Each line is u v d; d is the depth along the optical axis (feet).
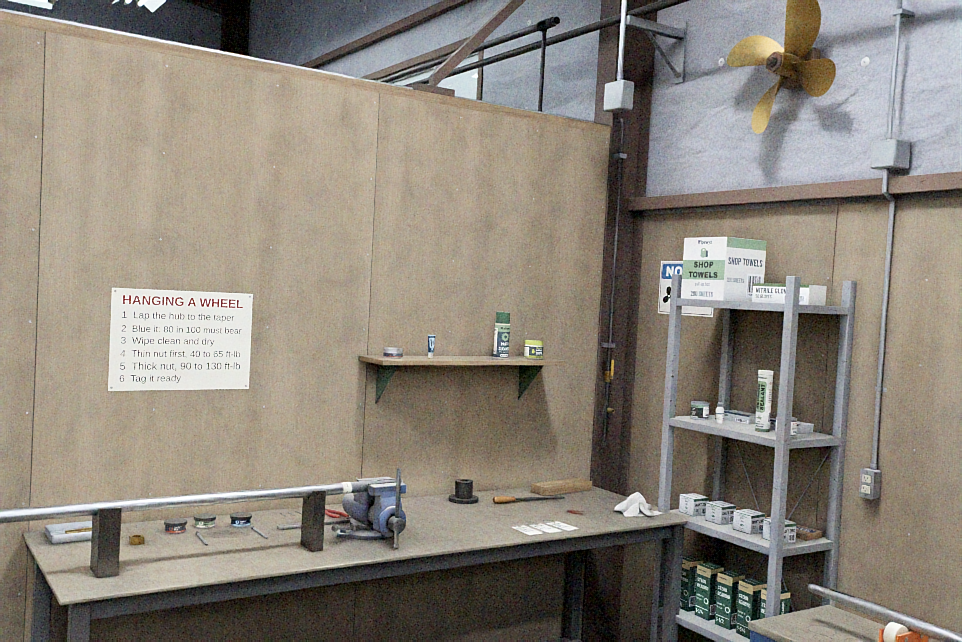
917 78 11.162
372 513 10.624
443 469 13.257
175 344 11.103
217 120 11.217
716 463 13.441
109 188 10.606
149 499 9.260
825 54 12.241
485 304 13.472
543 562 14.347
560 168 14.055
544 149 13.872
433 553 10.323
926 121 11.057
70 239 10.419
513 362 12.922
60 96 10.280
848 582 11.757
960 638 8.572
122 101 10.626
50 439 10.437
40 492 10.418
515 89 18.206
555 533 11.413
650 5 13.492
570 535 11.378
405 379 12.831
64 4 28.755
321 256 12.046
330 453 12.288
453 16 20.175
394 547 10.343
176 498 9.391
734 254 12.092
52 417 10.434
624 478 15.203
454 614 13.514
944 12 10.917
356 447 12.489
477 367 13.464
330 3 25.780
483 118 13.257
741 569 13.181
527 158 13.714
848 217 11.867
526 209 13.762
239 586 9.326
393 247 12.604
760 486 12.930
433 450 13.147
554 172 13.999
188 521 11.096
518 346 13.838
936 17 10.995
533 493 13.610
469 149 13.162
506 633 14.045
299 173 11.816
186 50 10.973
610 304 14.590
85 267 10.520
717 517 12.342
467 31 19.674
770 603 11.285
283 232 11.748
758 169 13.095
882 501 11.388
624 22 13.236
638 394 15.016
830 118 12.142
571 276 14.299
